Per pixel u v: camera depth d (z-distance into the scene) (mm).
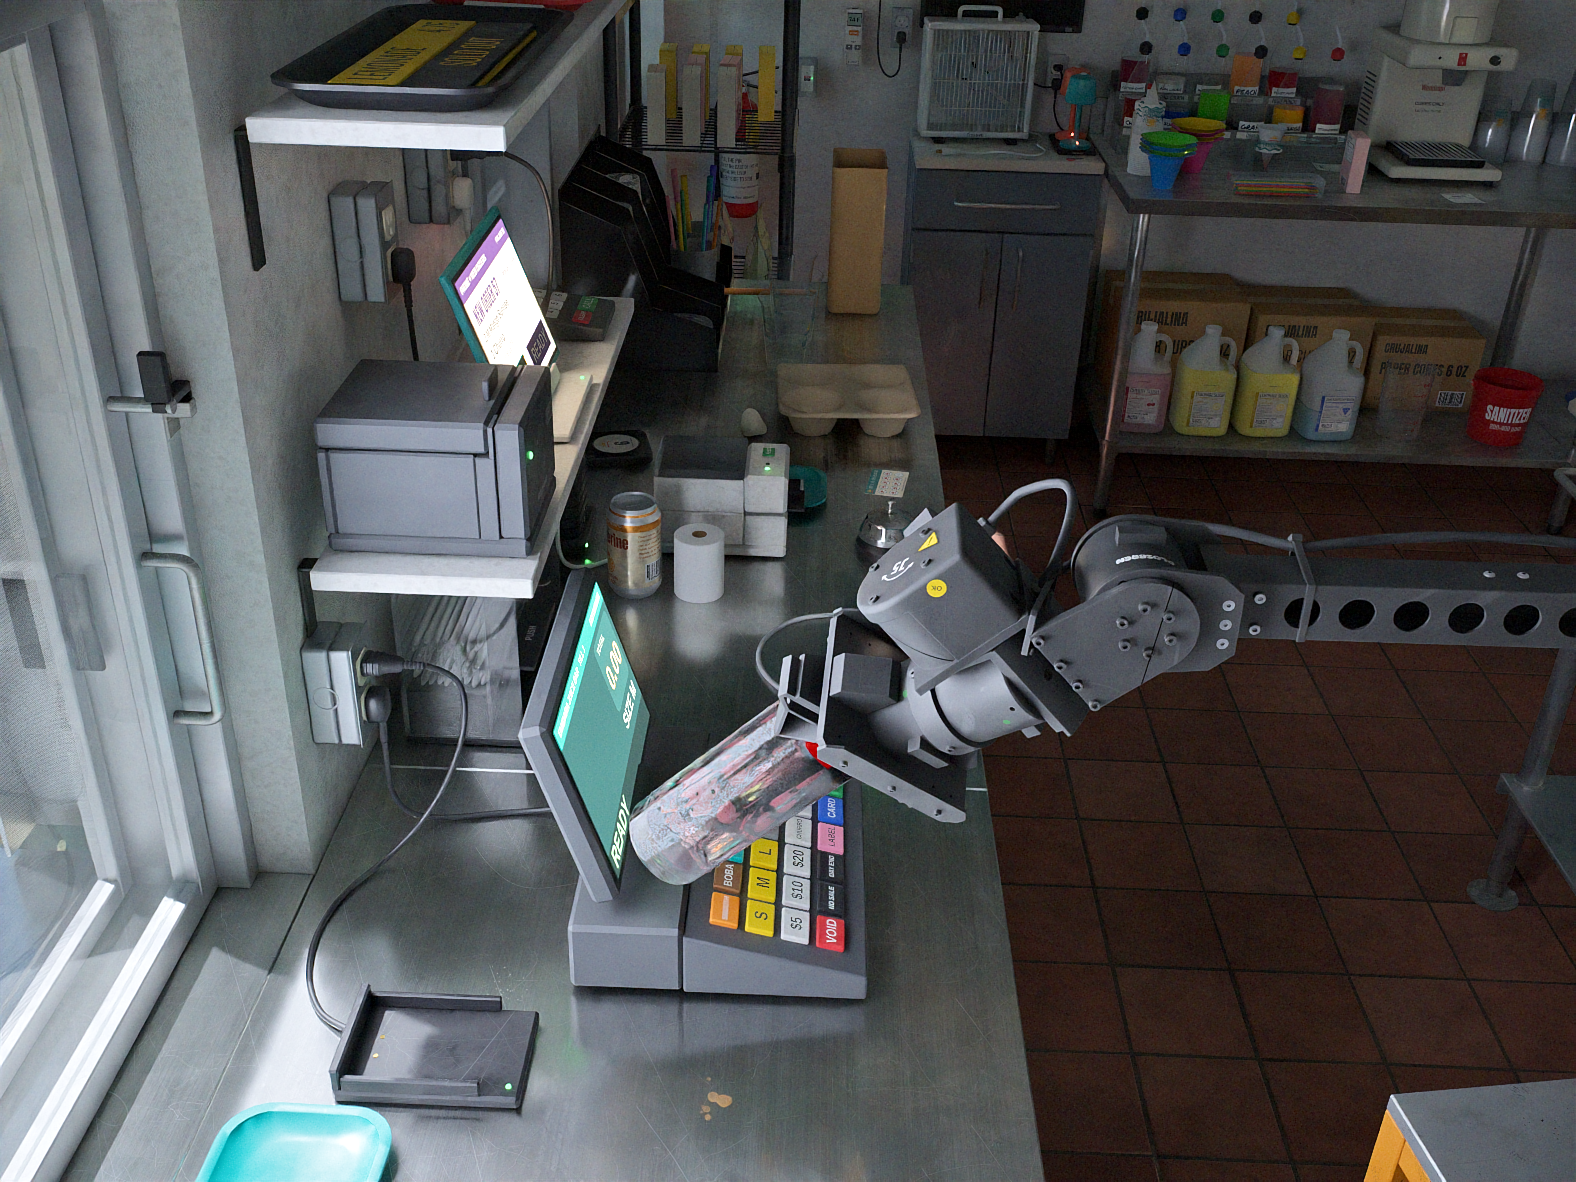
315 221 1343
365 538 1297
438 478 1266
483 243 1533
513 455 1254
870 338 2719
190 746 1310
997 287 4260
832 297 2817
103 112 1050
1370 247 4486
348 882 1397
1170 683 3458
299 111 1121
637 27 3182
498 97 1183
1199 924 2746
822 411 2372
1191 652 763
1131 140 3910
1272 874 2875
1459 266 4506
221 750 1311
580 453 1526
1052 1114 2356
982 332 4256
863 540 1990
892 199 4459
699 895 1299
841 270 2792
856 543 2008
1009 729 802
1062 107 4318
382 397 1288
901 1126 1167
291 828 1383
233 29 1140
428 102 1117
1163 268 4535
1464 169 3890
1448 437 4184
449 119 1111
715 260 2751
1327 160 4097
